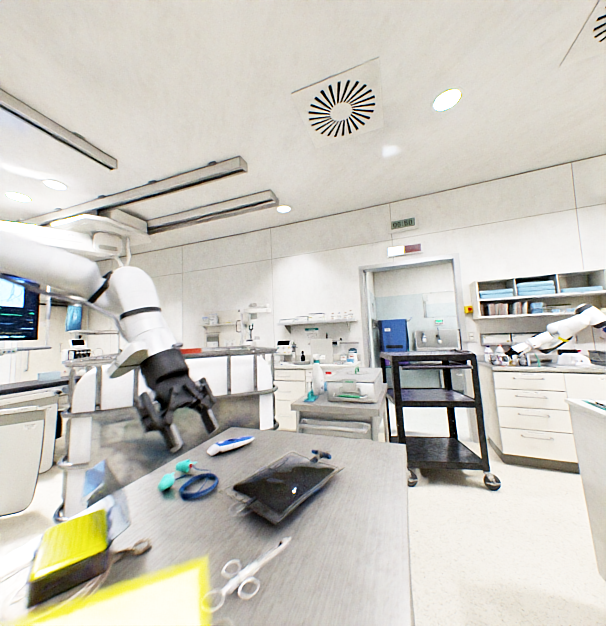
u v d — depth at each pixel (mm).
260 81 1902
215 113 2145
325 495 609
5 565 476
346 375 1760
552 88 2109
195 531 518
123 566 452
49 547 440
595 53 1871
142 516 572
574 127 2525
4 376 4538
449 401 2290
